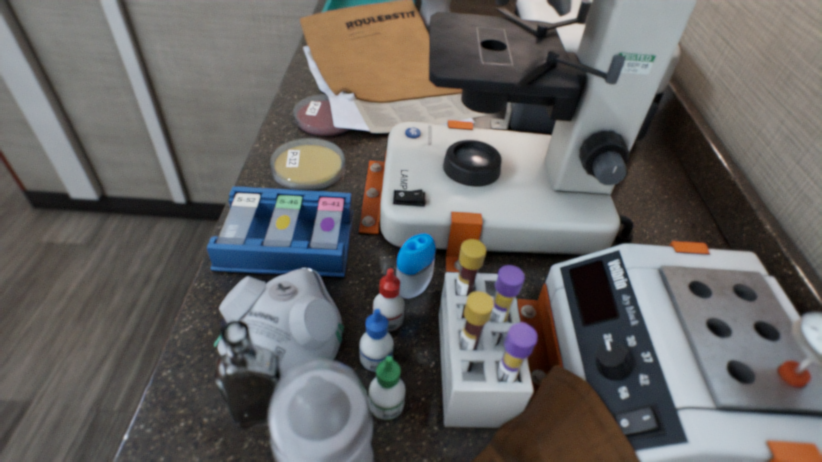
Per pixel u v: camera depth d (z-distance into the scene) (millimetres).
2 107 1507
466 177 542
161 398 406
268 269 502
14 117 1531
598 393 376
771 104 565
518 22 515
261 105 1485
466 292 426
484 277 444
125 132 1560
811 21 519
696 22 725
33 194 1747
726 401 341
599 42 443
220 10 1291
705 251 451
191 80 1432
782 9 560
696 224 614
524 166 583
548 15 664
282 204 534
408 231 515
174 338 446
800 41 531
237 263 496
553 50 473
